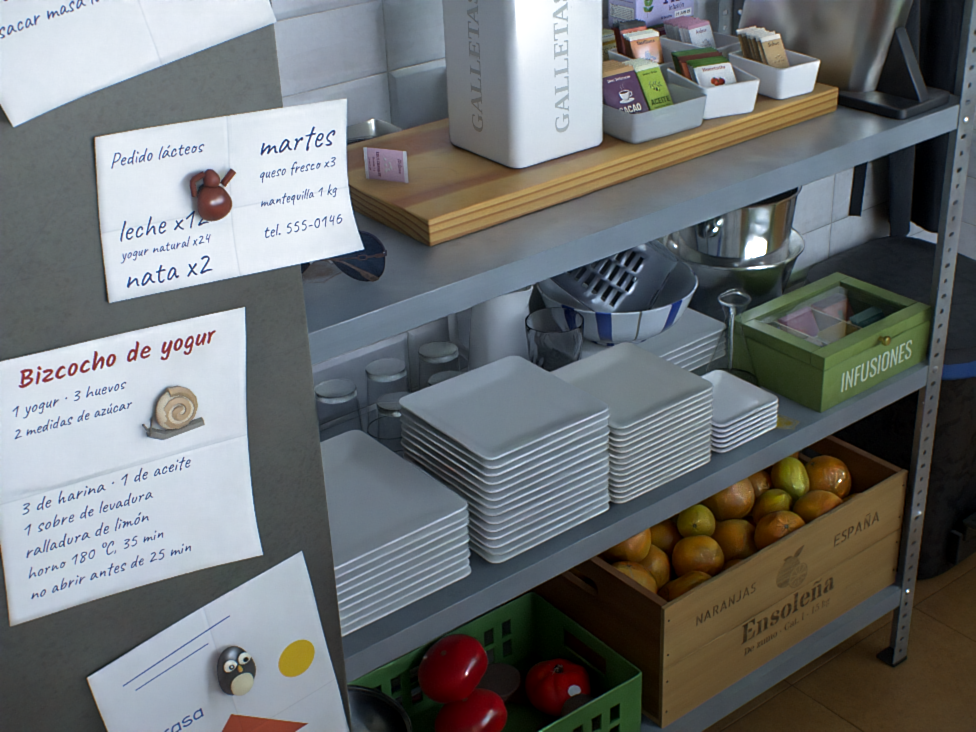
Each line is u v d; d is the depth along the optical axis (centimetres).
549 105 172.7
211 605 119.7
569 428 177.2
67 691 113.8
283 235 110.5
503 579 175.1
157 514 113.0
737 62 198.5
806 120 196.8
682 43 205.8
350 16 191.2
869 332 210.6
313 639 128.6
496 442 173.2
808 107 195.9
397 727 191.2
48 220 98.7
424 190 168.7
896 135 193.7
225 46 102.5
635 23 203.6
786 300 221.7
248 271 109.2
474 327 209.2
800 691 243.4
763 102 193.9
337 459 181.6
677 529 229.0
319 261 159.5
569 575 220.3
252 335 112.9
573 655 218.7
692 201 172.3
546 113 172.8
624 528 186.6
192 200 105.1
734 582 210.5
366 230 167.2
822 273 264.4
